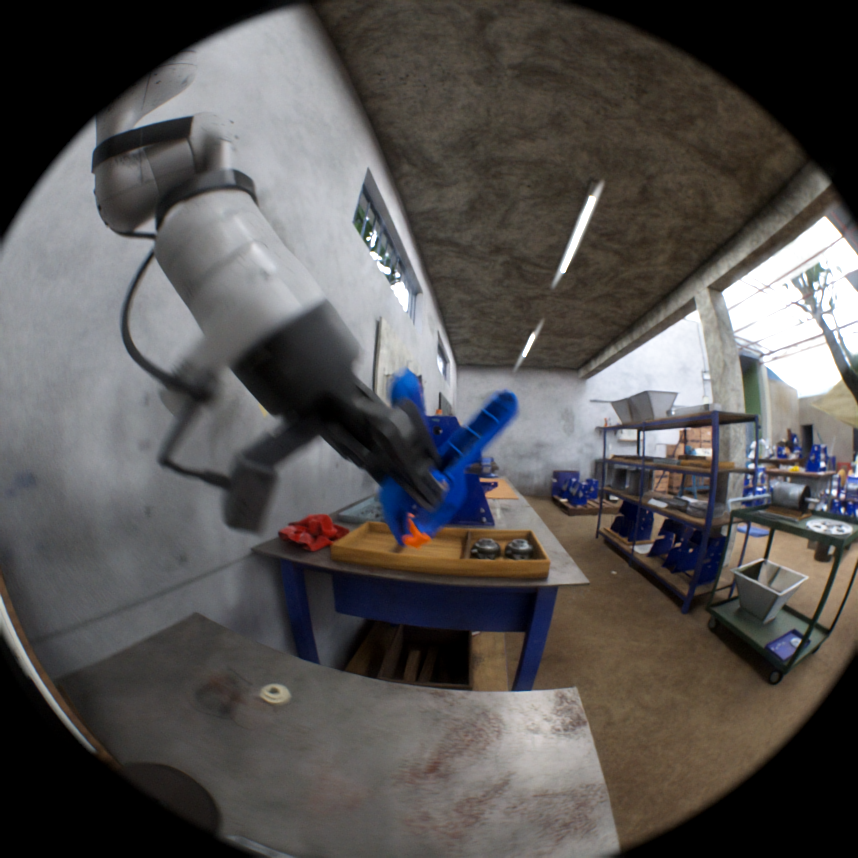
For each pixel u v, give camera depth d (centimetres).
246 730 16.5
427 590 63.0
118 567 24.6
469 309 364.7
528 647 53.6
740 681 43.2
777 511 83.7
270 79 22.6
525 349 506.8
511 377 638.2
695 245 145.7
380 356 146.1
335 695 28.0
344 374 15.6
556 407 621.7
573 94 54.3
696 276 180.8
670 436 574.1
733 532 162.2
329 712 24.3
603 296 283.5
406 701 28.6
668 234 147.8
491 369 645.3
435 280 291.7
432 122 91.0
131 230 8.1
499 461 637.6
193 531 43.5
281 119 38.4
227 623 46.7
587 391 611.3
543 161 114.2
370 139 95.7
